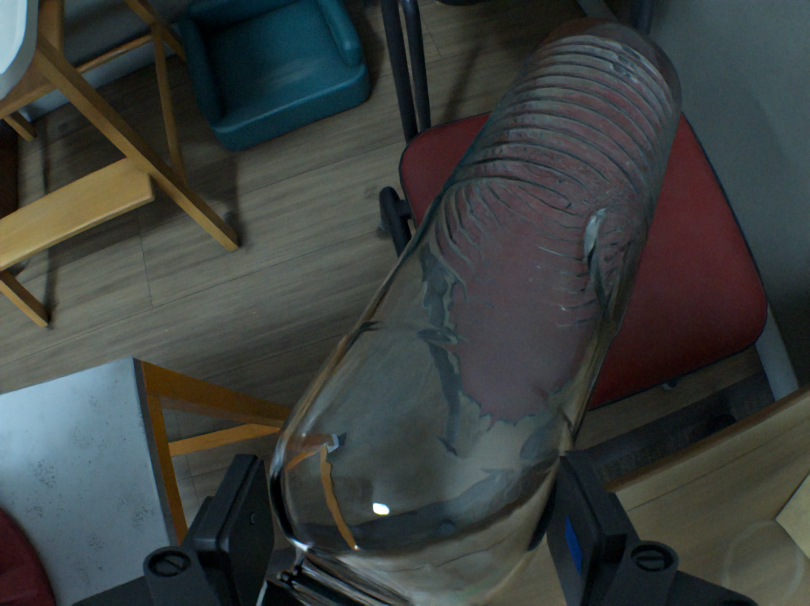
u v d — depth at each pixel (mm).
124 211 890
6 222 897
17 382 1131
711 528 298
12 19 505
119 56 1258
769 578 285
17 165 1287
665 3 959
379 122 1231
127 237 1202
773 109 785
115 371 378
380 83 1259
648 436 1019
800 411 311
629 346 609
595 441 1028
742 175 939
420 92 993
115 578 339
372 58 1280
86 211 886
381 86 1257
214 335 1130
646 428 1025
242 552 123
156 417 395
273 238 1176
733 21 791
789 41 685
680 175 656
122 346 1136
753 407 1017
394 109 1238
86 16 1102
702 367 612
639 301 615
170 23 1236
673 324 611
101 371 379
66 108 1320
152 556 107
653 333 610
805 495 295
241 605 118
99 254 1197
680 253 626
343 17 1109
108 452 363
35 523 351
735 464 307
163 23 1139
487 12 1299
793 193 808
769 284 955
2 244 885
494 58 1260
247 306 1141
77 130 1295
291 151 1227
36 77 699
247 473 140
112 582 338
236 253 1173
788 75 717
